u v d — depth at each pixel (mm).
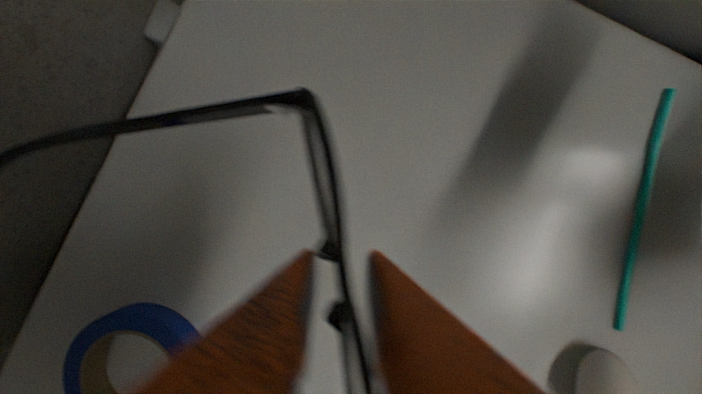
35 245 392
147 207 313
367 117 300
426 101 297
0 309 392
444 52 295
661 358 293
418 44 296
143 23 376
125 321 290
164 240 313
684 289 290
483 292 299
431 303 87
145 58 403
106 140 411
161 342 289
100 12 325
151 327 289
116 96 392
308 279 100
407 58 296
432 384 60
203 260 312
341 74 300
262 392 59
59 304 320
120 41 361
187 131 309
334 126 302
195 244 312
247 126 306
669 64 285
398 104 298
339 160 302
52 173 365
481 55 293
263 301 86
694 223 288
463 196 298
